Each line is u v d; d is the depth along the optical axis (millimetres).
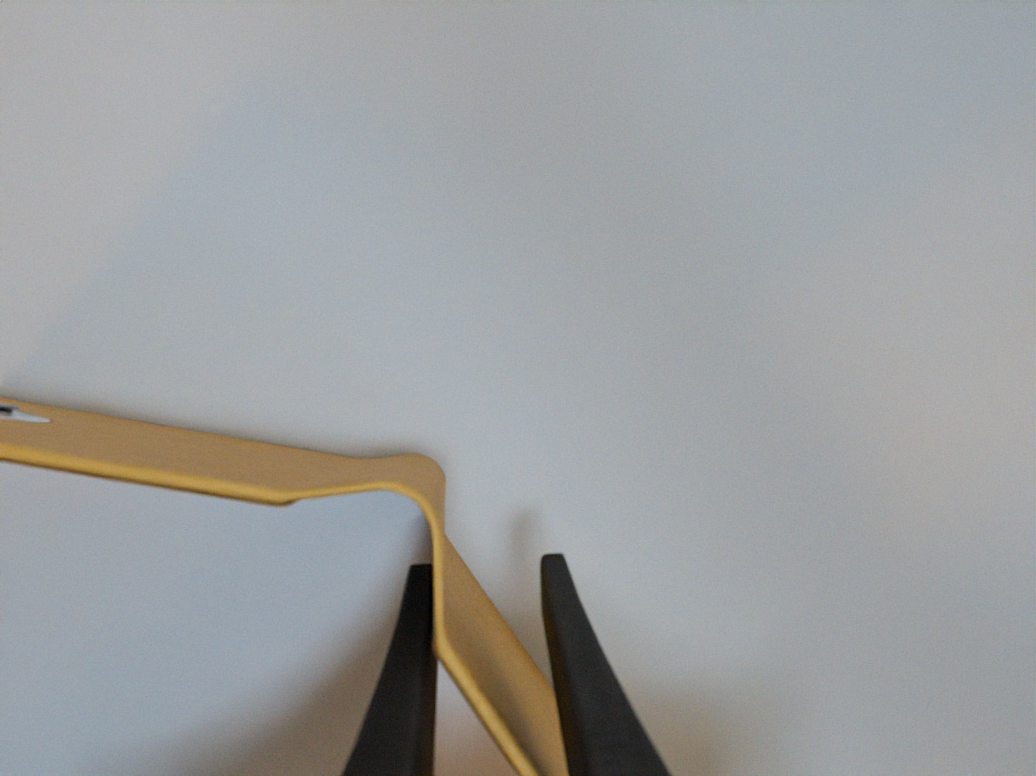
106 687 134
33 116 140
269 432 141
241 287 142
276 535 139
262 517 139
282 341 142
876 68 160
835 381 154
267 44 146
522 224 149
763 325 153
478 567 143
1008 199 161
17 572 134
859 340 155
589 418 148
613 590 146
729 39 157
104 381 138
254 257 143
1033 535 156
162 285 140
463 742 140
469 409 145
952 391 157
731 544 149
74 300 139
